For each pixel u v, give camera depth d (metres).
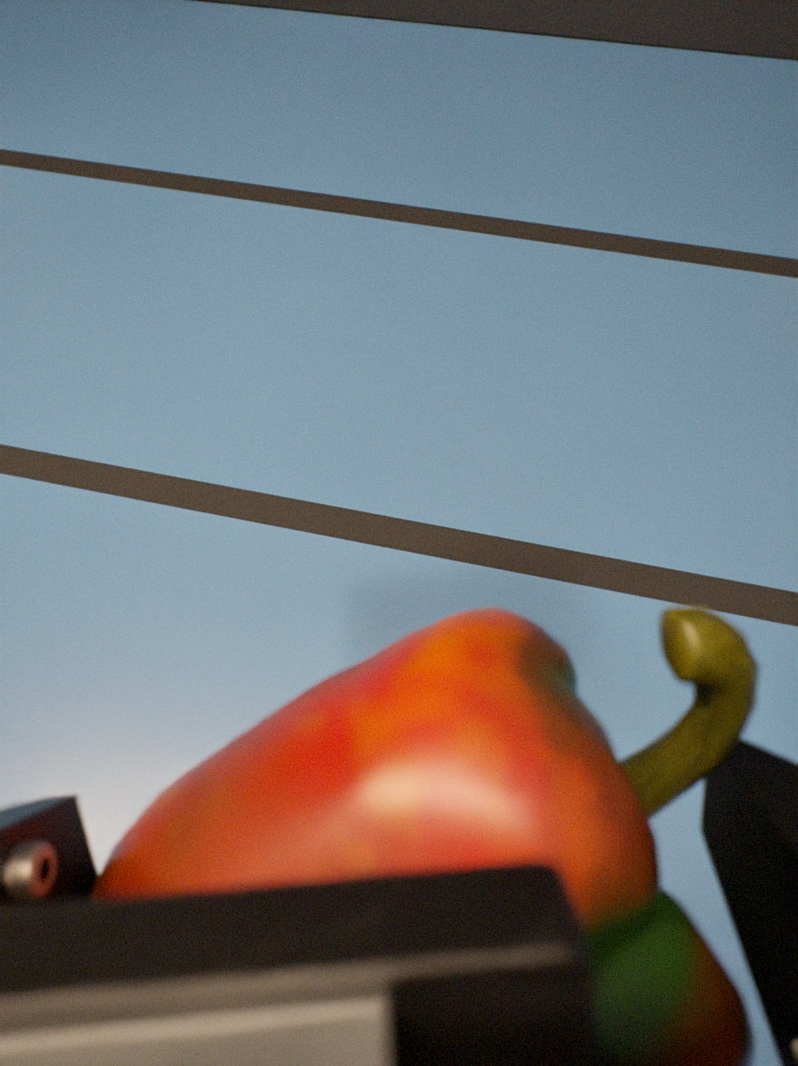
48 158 0.706
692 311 0.584
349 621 0.455
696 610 0.081
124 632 0.454
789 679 0.430
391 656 0.095
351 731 0.085
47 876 0.082
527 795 0.077
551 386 0.548
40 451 0.527
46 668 0.443
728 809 0.094
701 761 0.092
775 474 0.503
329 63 0.782
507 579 0.467
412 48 0.794
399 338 0.576
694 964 0.082
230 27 0.825
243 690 0.434
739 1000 0.085
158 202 0.669
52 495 0.507
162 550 0.483
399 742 0.081
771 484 0.499
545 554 0.475
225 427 0.534
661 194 0.659
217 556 0.480
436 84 0.757
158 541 0.487
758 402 0.536
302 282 0.611
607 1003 0.078
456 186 0.671
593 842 0.076
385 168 0.687
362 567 0.474
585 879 0.075
